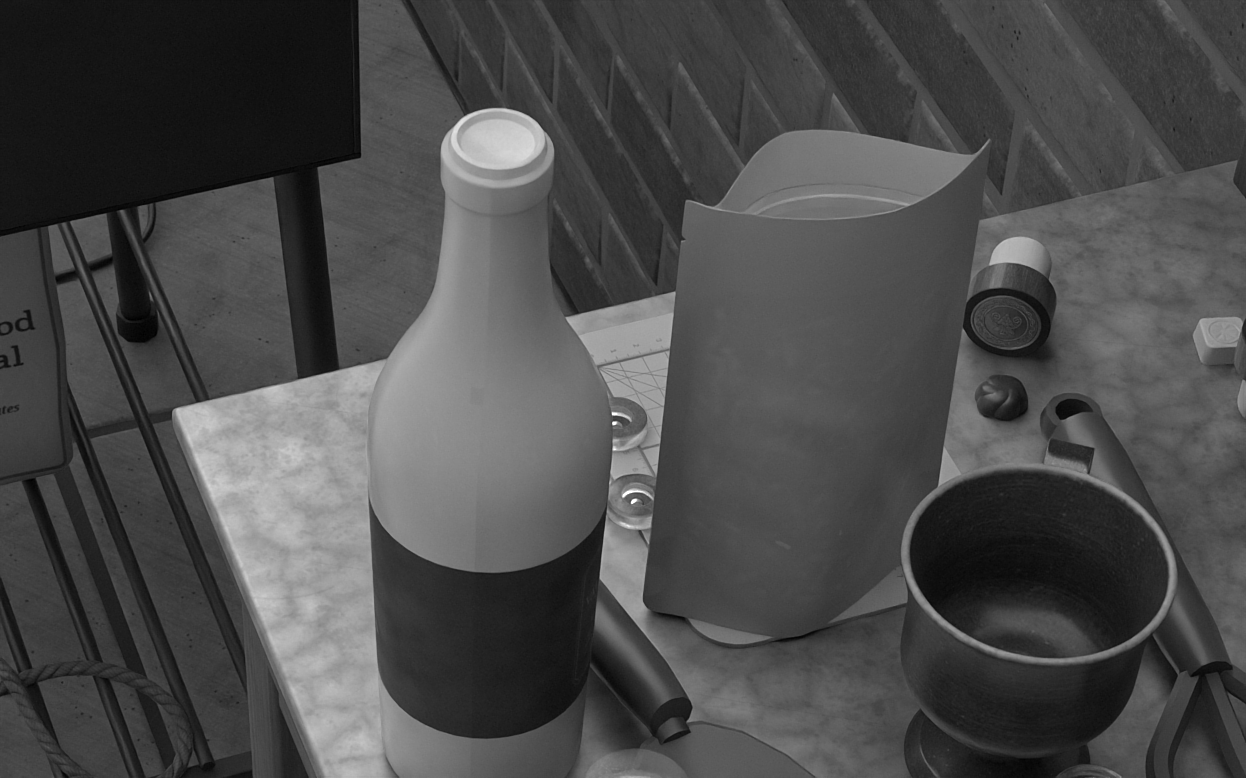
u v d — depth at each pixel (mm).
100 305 2295
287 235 1746
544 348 1009
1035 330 1300
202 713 2314
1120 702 1114
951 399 1299
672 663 1206
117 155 1638
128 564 2135
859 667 1206
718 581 1201
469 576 1053
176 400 2518
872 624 1220
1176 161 1561
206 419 1286
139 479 2464
